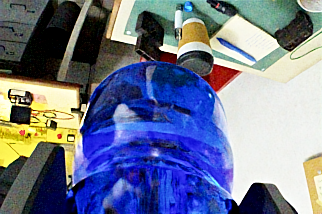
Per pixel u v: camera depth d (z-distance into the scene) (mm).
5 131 842
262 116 773
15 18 661
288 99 686
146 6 325
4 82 503
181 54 334
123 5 309
